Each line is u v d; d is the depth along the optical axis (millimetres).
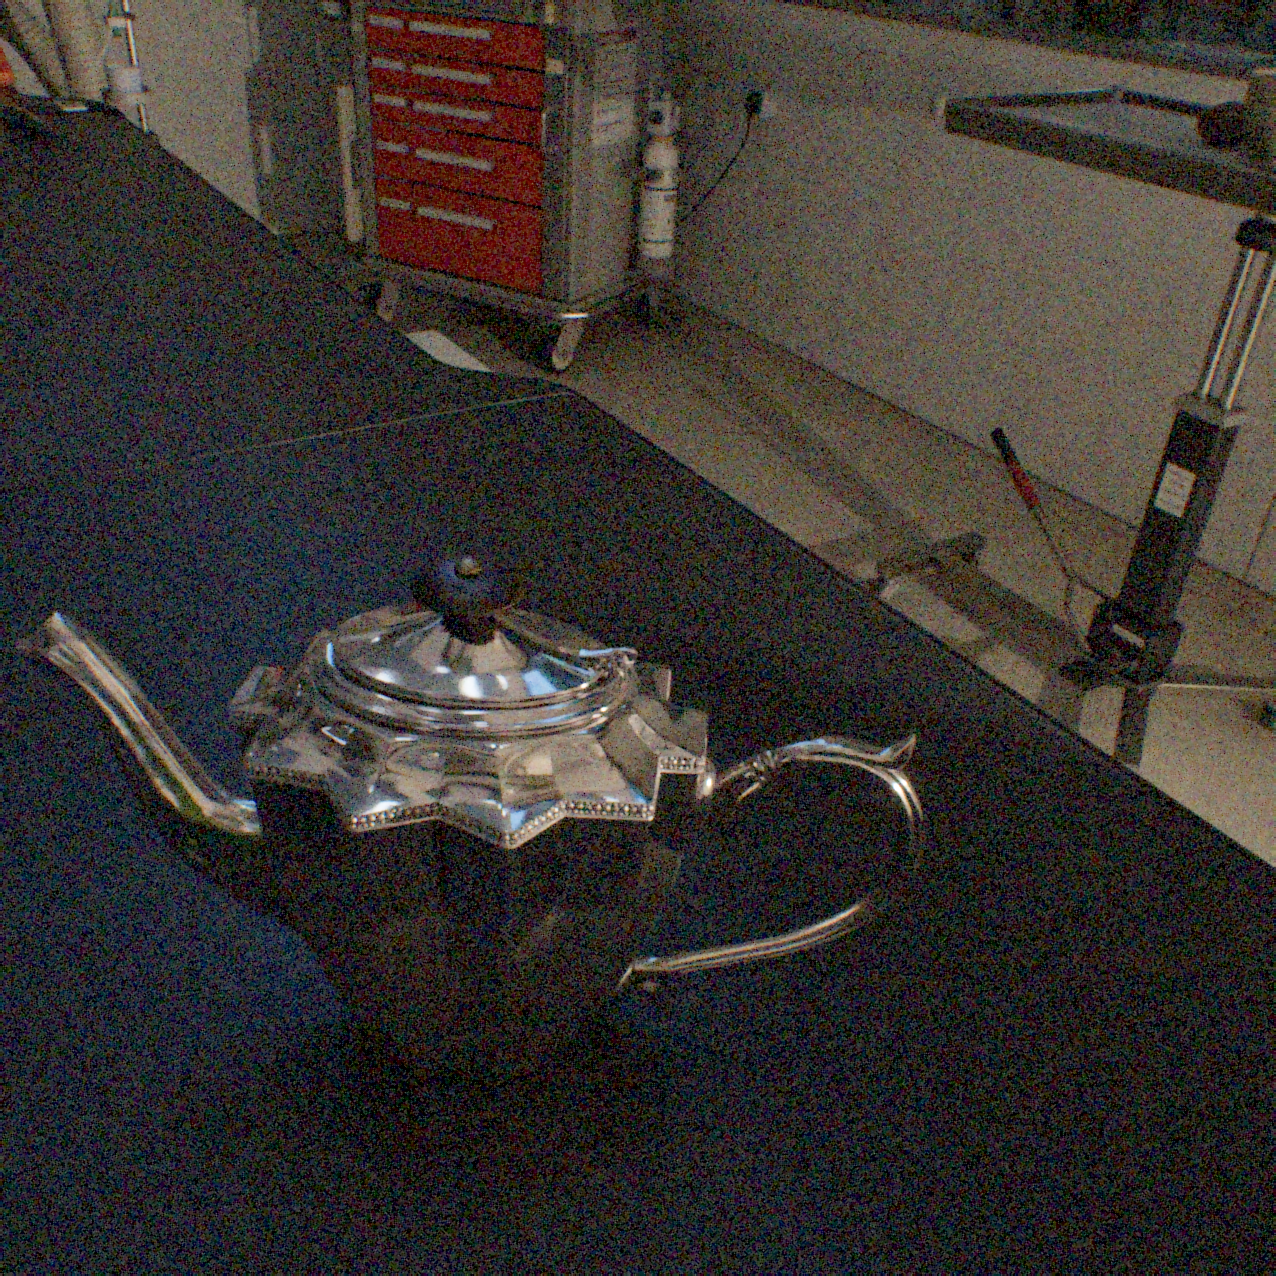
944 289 2911
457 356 1104
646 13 3163
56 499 701
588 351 3553
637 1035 397
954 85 2734
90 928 424
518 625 325
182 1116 363
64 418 799
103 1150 352
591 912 333
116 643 577
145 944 419
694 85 3548
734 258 3588
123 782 491
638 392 3291
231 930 427
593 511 722
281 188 4175
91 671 340
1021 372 2772
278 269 1115
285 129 4088
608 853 320
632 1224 341
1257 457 2332
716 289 3704
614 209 3326
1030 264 2677
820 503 2756
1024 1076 392
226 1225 335
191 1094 369
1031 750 544
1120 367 2544
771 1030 402
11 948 414
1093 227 2517
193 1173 347
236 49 3888
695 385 3359
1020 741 549
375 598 626
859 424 3176
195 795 362
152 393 843
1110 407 2590
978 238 2783
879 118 2954
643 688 336
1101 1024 411
